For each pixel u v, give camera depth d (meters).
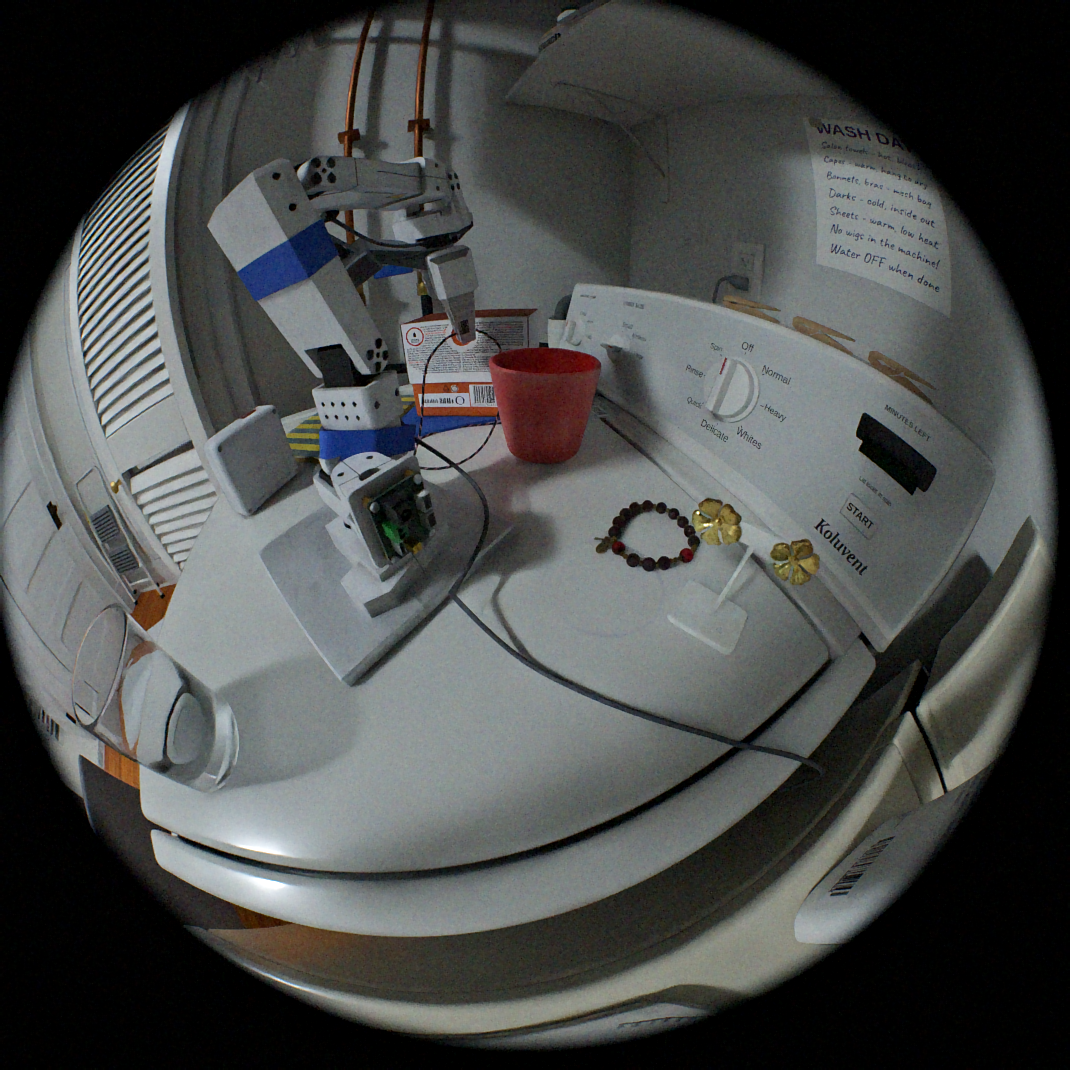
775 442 0.241
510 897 0.076
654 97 0.205
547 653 0.178
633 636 0.183
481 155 0.373
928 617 0.182
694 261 0.446
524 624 0.193
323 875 0.076
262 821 0.082
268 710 0.136
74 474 0.528
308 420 0.449
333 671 0.153
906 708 0.135
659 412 0.379
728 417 0.280
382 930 0.051
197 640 0.160
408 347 0.354
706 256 0.415
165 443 0.348
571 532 0.253
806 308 0.290
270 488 0.293
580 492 0.291
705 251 0.411
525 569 0.226
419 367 0.370
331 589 0.196
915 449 0.115
